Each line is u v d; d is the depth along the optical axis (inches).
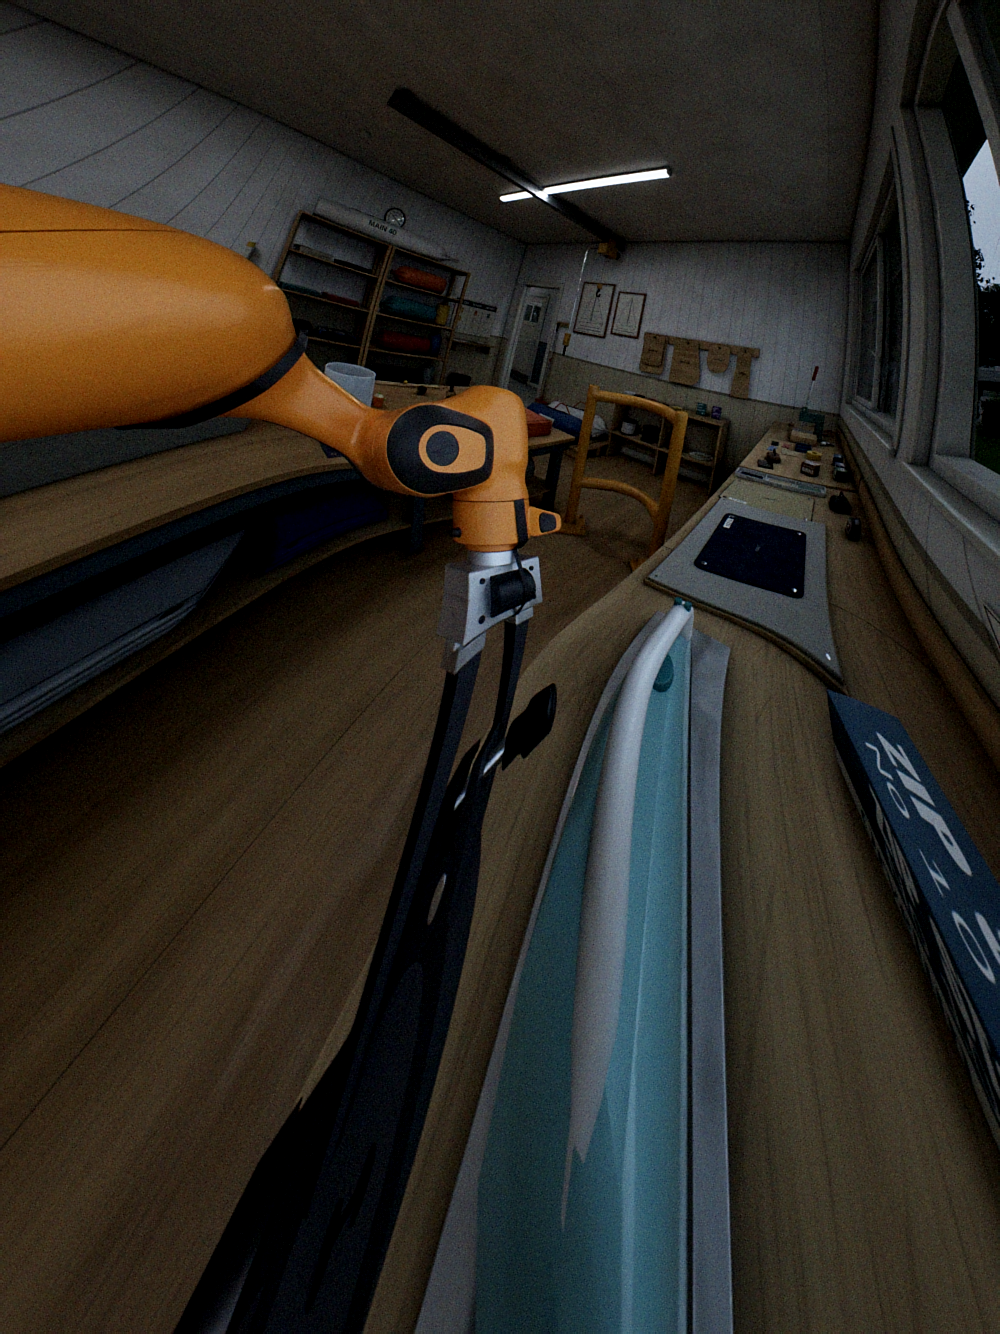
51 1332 21.41
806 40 48.82
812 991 9.83
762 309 136.67
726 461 123.84
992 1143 9.96
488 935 9.20
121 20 68.68
